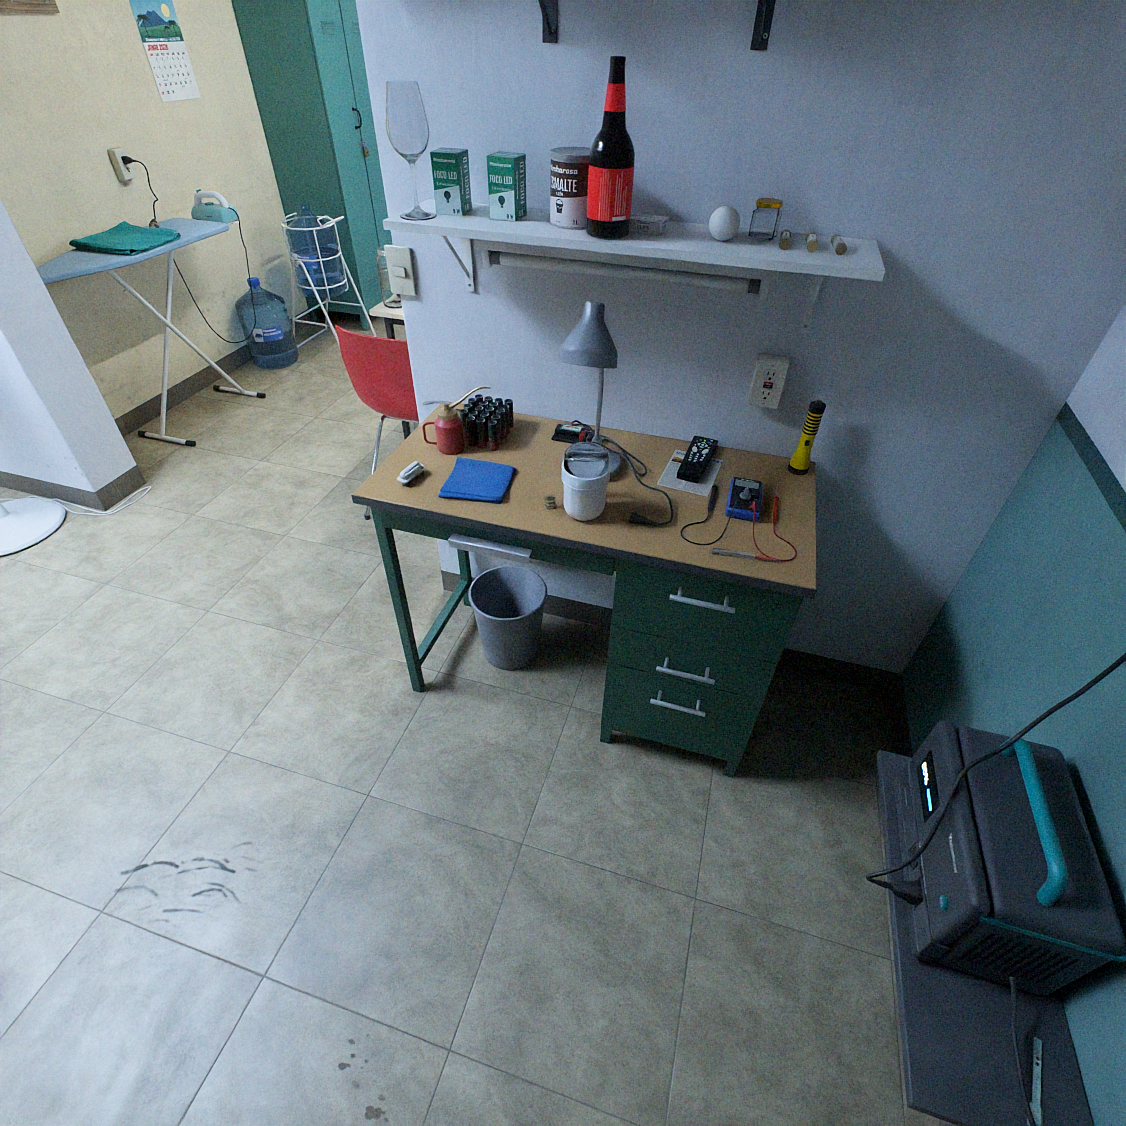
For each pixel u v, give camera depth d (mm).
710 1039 1343
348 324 4351
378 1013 1367
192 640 2161
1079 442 1268
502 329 1630
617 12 1160
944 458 1508
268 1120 1233
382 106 1376
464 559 2153
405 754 1844
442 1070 1296
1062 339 1284
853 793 1777
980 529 1595
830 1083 1291
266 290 3888
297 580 2396
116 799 1724
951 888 936
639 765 1831
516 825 1689
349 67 3551
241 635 2182
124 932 1477
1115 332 1226
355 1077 1284
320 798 1737
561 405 1722
